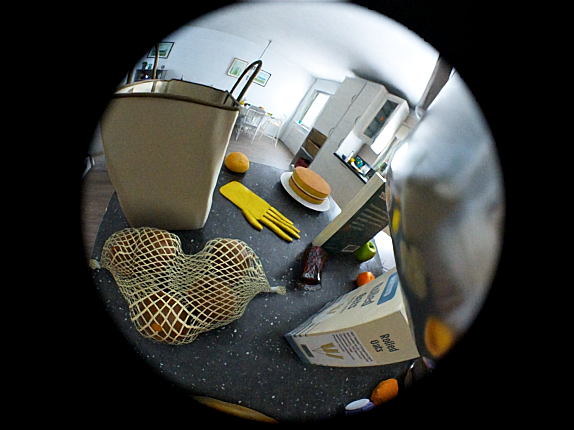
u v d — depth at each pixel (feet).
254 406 0.220
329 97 10.579
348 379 0.470
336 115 7.415
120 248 0.287
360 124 6.578
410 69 2.479
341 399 0.327
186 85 0.746
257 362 0.449
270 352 0.521
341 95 7.002
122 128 0.196
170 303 0.348
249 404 0.223
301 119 13.911
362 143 7.789
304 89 12.004
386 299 0.366
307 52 6.027
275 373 0.428
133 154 0.291
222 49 6.056
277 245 1.116
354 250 1.459
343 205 7.093
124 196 0.363
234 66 7.828
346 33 2.584
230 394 0.241
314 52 5.655
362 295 0.580
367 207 0.960
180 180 0.504
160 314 0.273
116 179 0.283
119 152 0.237
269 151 11.015
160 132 0.318
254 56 7.706
